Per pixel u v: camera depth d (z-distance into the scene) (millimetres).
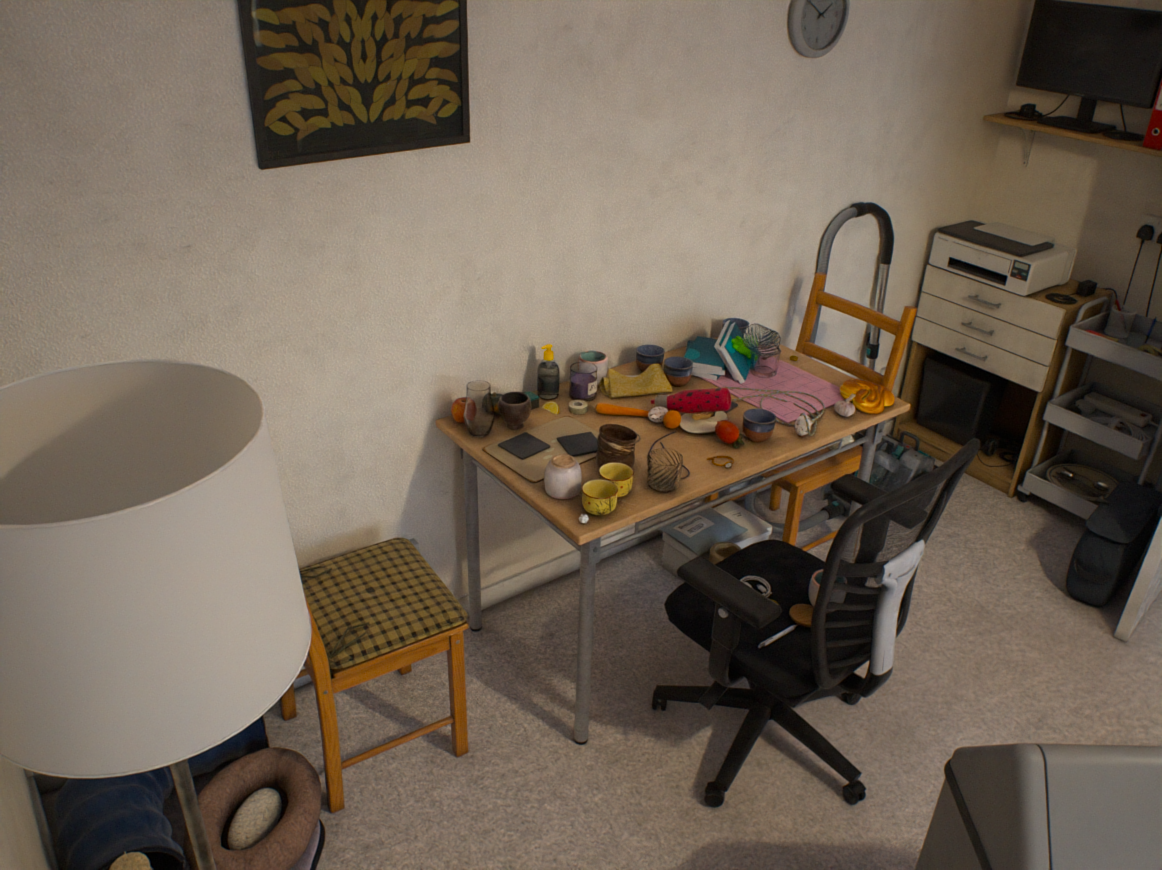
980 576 3269
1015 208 3730
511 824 2349
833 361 3193
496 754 2543
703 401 2583
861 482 2493
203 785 2428
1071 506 3472
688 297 3042
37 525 868
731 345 2864
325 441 2468
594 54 2455
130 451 1247
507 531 3003
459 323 2562
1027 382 3496
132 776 2192
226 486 974
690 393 2607
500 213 2491
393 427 2577
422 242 2391
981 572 3289
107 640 939
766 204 3075
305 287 2256
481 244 2497
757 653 2238
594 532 2170
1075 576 3097
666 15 2536
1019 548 3419
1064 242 3606
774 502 3581
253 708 1082
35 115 1781
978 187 3759
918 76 3256
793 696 2190
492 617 3033
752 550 2600
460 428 2579
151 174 1948
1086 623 3059
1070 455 3765
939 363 3885
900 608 2318
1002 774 1526
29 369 1966
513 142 2424
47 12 1723
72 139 1835
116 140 1882
